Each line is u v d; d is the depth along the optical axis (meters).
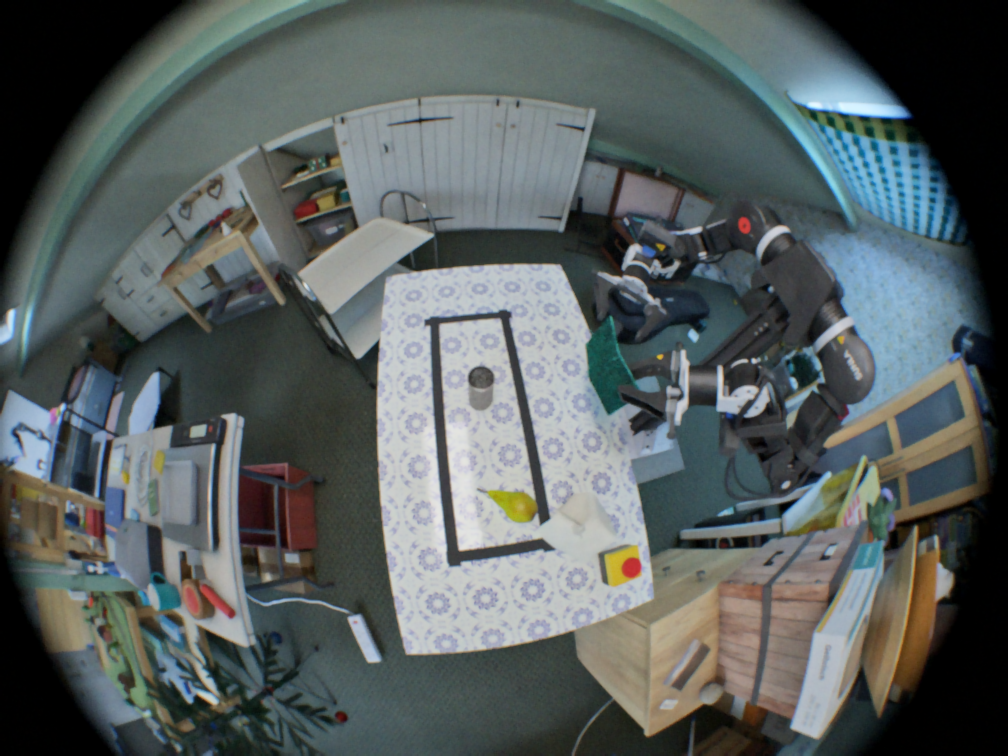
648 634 0.435
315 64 0.290
